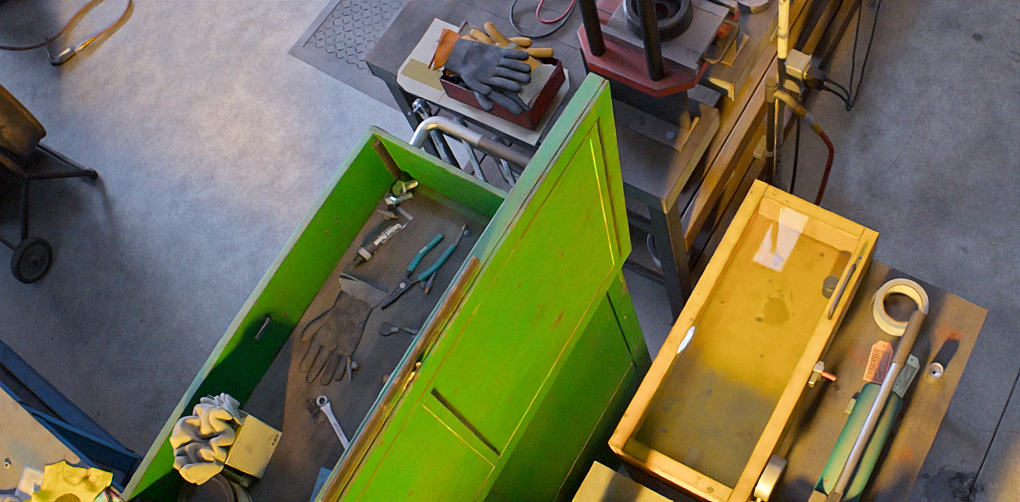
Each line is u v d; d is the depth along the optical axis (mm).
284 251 1746
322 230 1824
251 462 1661
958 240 2978
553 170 1174
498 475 1551
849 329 2028
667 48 1986
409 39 2282
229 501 1599
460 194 1912
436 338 1068
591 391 1976
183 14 3486
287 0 3493
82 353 2846
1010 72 3259
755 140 2943
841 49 3316
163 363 2832
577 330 1618
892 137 3152
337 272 1905
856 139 3152
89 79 3361
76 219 3079
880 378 1975
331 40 3387
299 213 3074
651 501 1775
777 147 2802
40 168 3182
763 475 1730
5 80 3378
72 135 3244
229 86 3319
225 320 2901
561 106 2182
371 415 1005
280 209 3082
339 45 3376
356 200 1897
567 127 1189
